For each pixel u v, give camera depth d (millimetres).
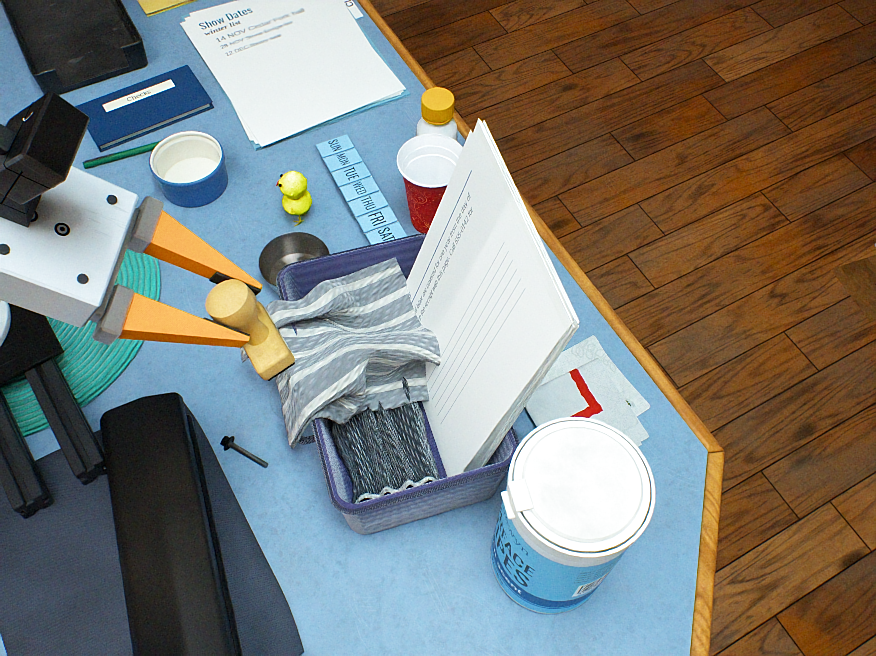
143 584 698
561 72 2499
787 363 1972
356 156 1032
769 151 2342
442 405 822
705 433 864
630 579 782
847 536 1749
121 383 881
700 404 1908
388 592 771
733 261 2131
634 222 2193
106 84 1123
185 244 524
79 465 794
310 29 1177
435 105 981
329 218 1007
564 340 618
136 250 519
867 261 2138
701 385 1935
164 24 1191
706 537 805
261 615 753
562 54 2542
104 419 783
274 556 786
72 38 1165
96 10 1198
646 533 806
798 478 1817
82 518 798
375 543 795
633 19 2638
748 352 1986
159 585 696
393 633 751
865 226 2203
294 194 949
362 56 1149
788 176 2293
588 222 2190
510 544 669
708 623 763
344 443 811
